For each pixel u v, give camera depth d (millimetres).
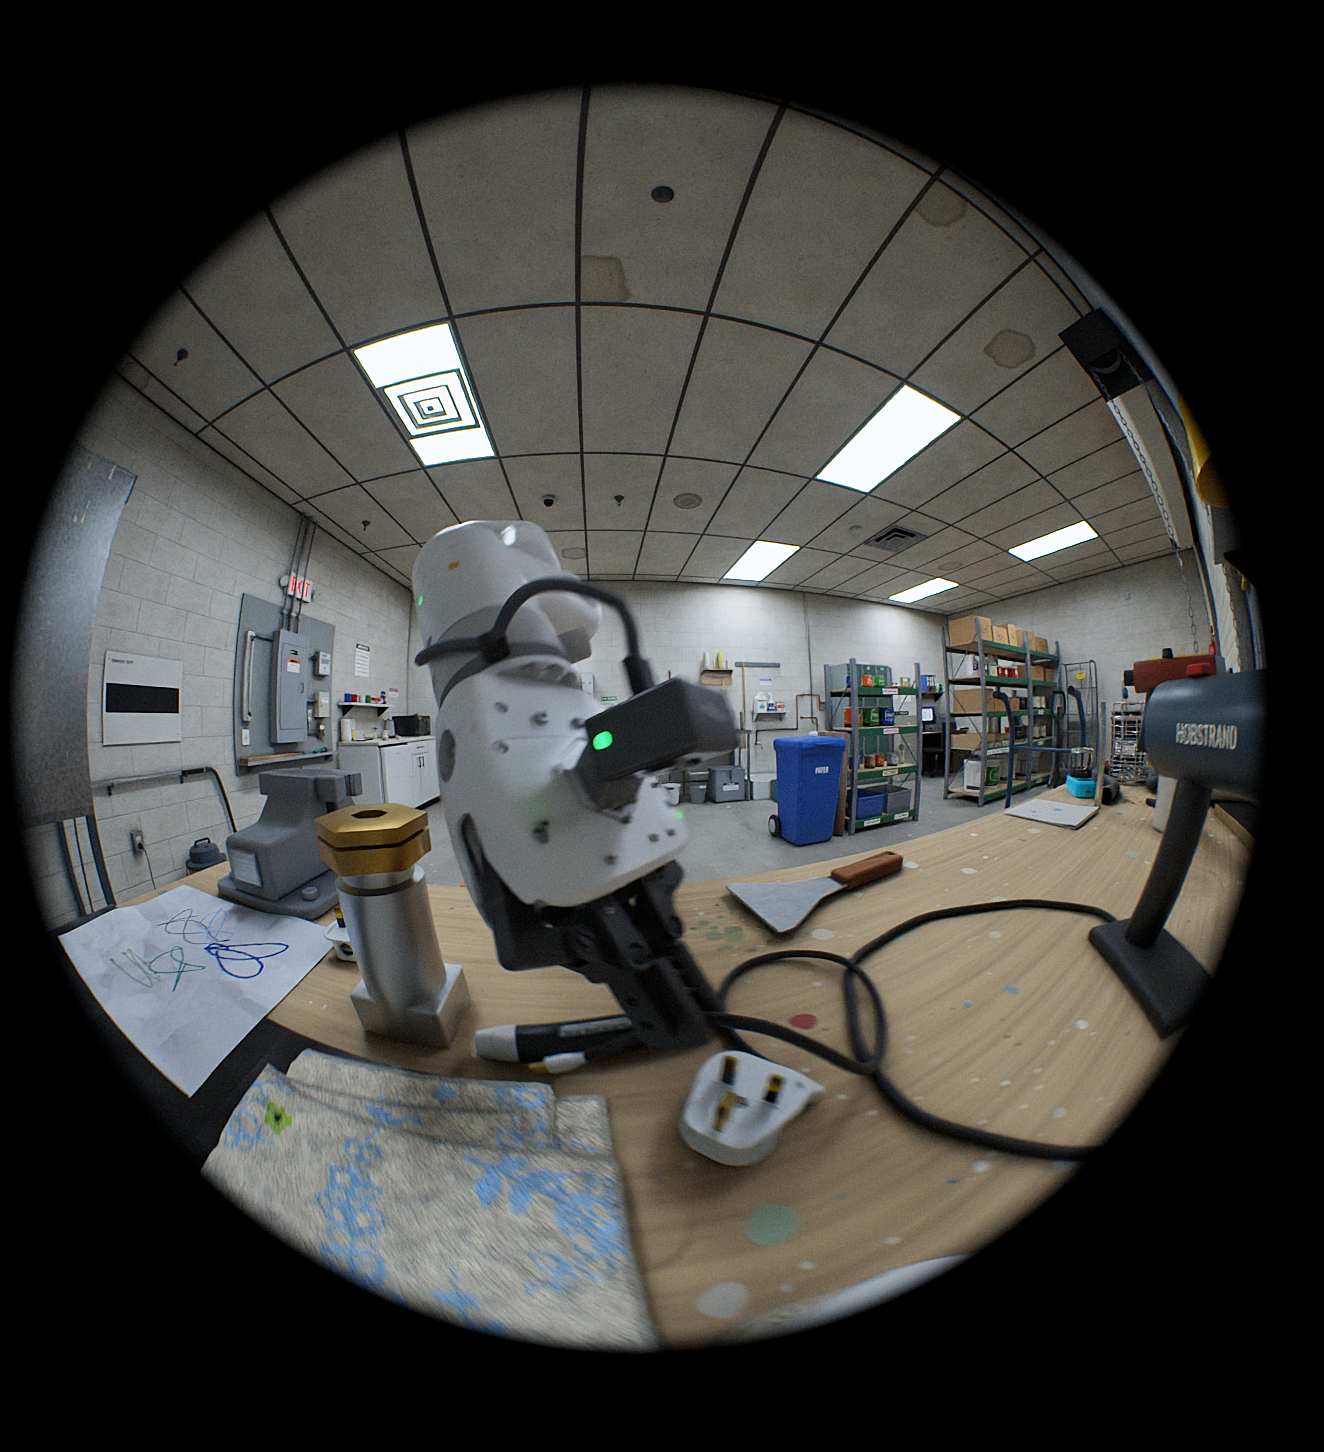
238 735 1668
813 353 1201
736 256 707
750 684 5102
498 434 1894
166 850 889
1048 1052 55
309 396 1039
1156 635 1398
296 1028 106
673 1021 109
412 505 2520
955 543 2922
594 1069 136
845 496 2566
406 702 4558
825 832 2731
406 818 155
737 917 296
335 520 2391
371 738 3376
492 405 1617
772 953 226
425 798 4004
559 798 125
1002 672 3229
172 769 1042
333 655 2909
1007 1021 94
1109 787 300
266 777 293
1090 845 221
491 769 116
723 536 3575
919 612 5507
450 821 127
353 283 513
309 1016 120
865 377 1269
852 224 382
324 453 1553
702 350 1303
